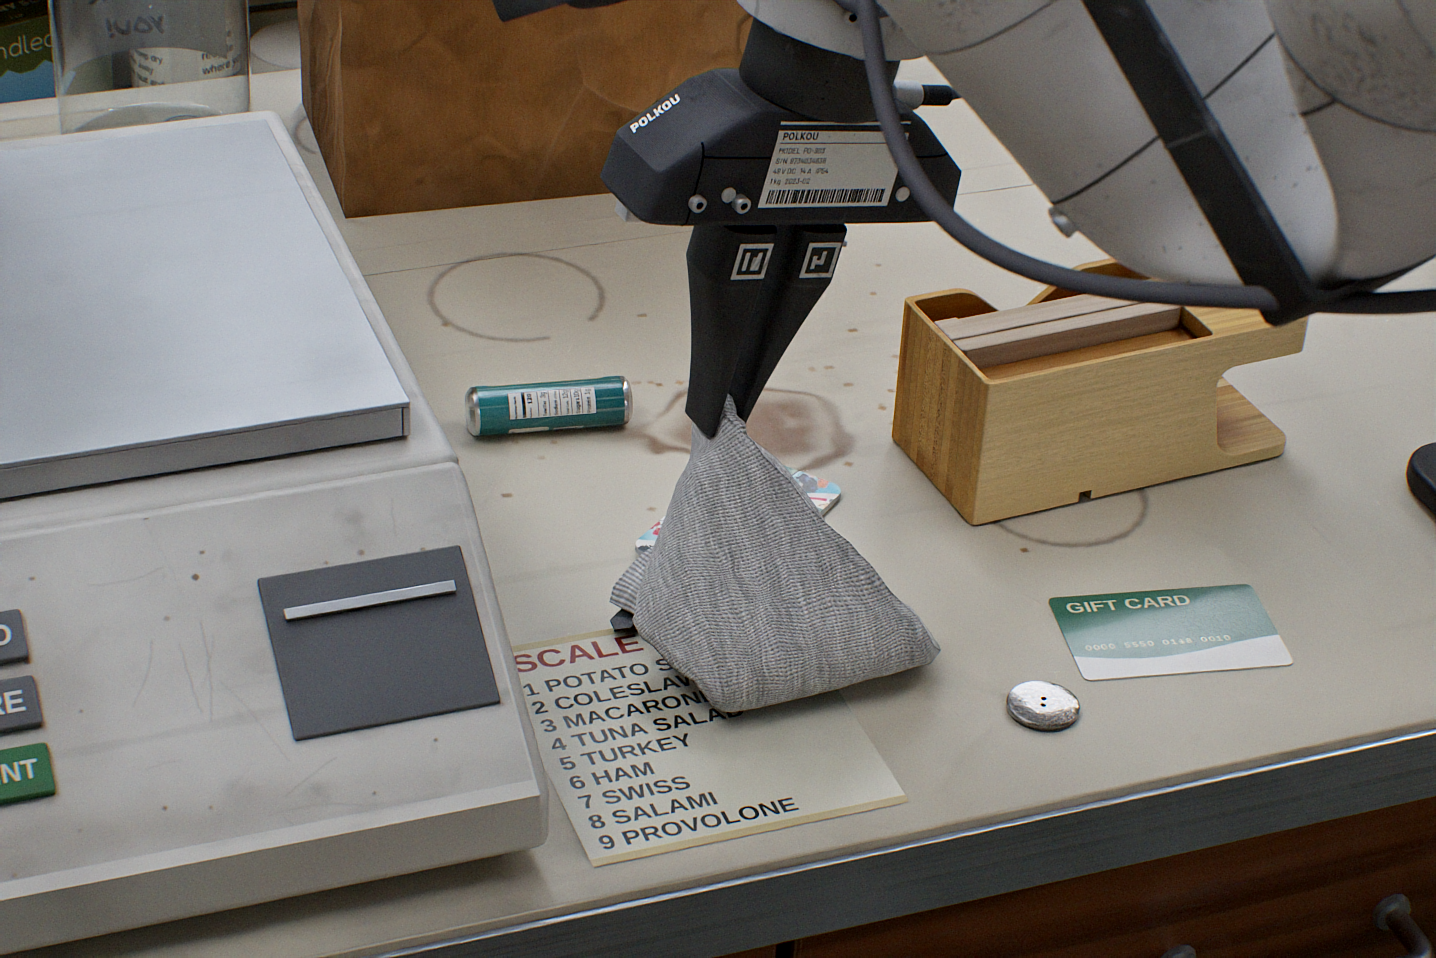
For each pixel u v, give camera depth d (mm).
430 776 966
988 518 1185
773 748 1059
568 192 1405
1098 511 1200
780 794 1037
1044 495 1192
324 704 967
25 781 931
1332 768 1082
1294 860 1140
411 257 1350
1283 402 1279
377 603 984
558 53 1358
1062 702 1084
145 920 941
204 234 1112
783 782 1043
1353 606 1152
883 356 1295
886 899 1034
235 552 985
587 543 1163
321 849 951
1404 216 511
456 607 993
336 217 1378
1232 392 1269
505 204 1397
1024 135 601
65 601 963
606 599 1131
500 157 1382
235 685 964
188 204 1131
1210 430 1213
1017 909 1098
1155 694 1097
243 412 1007
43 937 930
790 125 1009
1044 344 1183
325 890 983
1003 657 1112
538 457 1213
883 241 1385
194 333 1050
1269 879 1141
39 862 924
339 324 1060
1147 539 1184
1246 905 1145
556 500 1187
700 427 1090
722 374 1071
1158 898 1124
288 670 969
